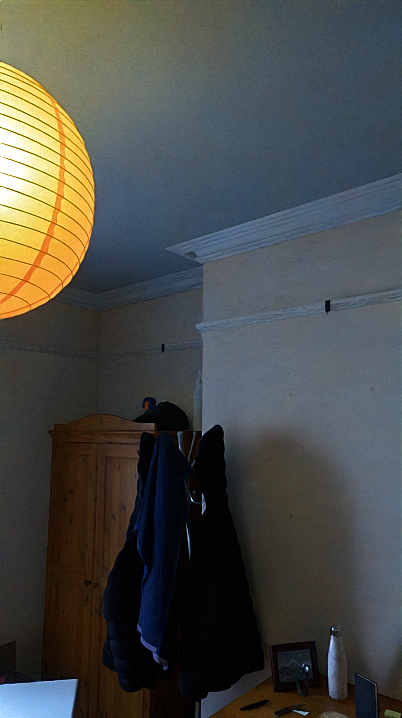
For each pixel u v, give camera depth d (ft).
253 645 7.417
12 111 3.392
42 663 10.451
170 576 7.068
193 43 4.483
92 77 4.918
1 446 10.951
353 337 7.406
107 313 13.085
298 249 8.168
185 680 7.015
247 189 7.148
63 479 10.703
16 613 10.908
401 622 6.580
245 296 8.754
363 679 6.011
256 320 8.488
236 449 8.535
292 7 4.105
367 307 7.318
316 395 7.688
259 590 7.968
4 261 3.491
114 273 10.979
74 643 9.885
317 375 7.713
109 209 7.817
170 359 11.451
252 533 8.159
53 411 11.995
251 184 7.004
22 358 11.499
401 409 6.857
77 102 5.291
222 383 8.876
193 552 7.512
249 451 8.362
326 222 7.786
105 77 4.917
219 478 7.739
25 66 4.781
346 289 7.557
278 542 7.841
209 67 4.773
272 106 5.335
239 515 8.356
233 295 8.927
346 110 5.398
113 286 11.965
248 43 4.480
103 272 10.915
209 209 7.795
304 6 4.096
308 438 7.699
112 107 5.366
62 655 10.079
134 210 7.846
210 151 6.189
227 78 4.919
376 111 5.415
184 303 11.354
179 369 11.239
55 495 10.787
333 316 7.646
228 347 8.875
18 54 4.632
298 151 6.181
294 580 7.603
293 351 8.027
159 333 11.769
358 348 7.339
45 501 11.643
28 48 4.559
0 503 10.832
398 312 7.023
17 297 3.822
